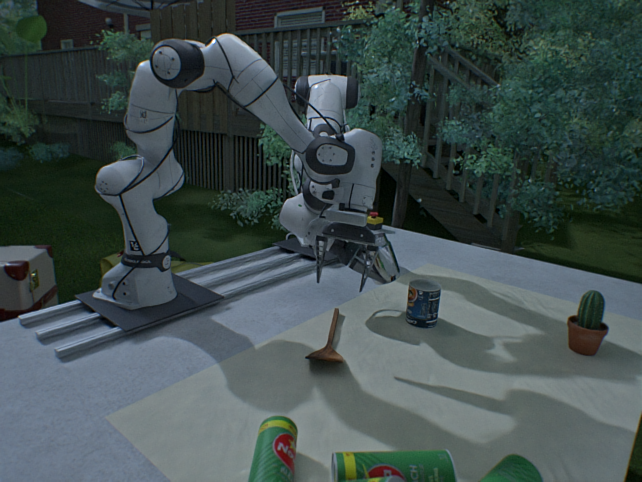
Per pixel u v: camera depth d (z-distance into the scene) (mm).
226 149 6160
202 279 1502
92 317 1165
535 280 1640
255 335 1153
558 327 1276
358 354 1085
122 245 4296
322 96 1364
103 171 1090
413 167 4370
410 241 2060
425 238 2122
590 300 1102
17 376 940
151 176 1158
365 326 1228
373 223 2206
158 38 6571
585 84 2305
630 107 2158
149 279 1220
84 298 1257
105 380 940
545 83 2448
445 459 678
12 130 9144
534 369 1057
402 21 3393
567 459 782
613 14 2272
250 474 655
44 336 1084
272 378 973
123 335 1117
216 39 1005
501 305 1407
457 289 1519
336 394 929
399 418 866
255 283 1436
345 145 1024
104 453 747
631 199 3953
